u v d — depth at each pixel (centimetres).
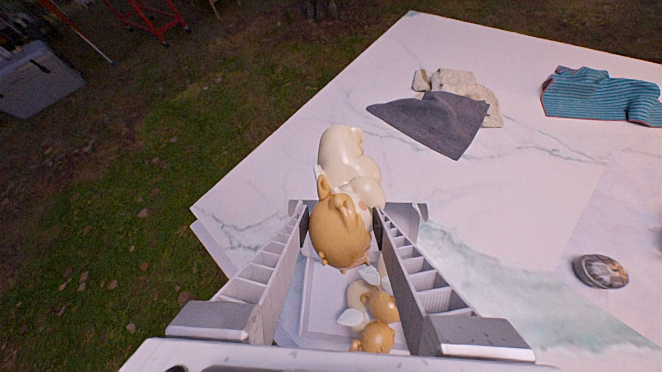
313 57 230.9
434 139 63.1
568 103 62.9
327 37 246.6
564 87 61.8
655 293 39.9
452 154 59.6
